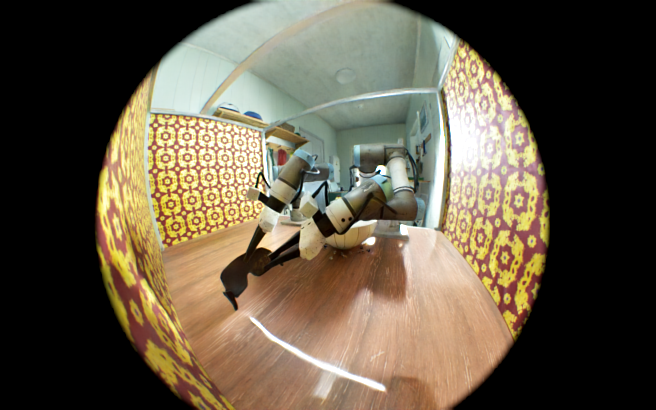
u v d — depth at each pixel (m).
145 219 0.240
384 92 0.544
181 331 0.138
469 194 0.334
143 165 0.326
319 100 2.082
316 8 0.418
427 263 0.357
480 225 0.268
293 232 0.708
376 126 3.177
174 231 0.542
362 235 0.392
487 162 0.221
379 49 0.876
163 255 0.422
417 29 0.462
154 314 0.074
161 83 0.411
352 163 3.803
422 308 0.214
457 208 0.425
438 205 1.057
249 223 0.929
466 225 0.350
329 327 0.207
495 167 0.191
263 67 1.124
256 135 0.960
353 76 1.375
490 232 0.220
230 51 0.726
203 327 0.176
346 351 0.162
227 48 0.671
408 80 1.315
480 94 0.163
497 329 0.100
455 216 0.440
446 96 0.368
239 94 1.128
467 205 0.348
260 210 1.101
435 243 0.475
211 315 0.208
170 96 0.541
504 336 0.079
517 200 0.128
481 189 0.264
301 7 0.397
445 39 0.268
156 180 0.429
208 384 0.073
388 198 0.251
